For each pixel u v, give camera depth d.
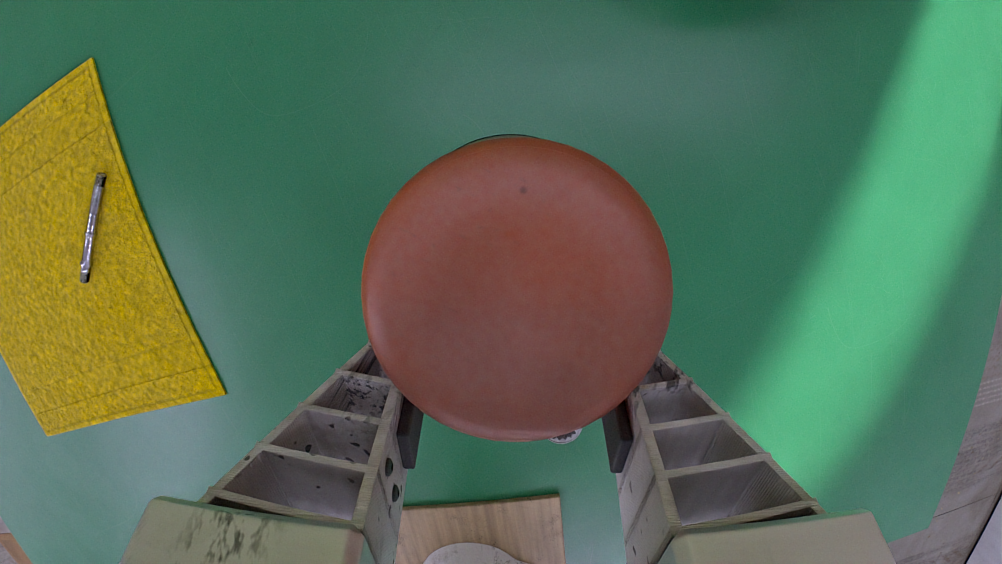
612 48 0.445
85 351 0.546
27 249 0.495
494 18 0.435
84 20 0.409
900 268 0.524
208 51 0.434
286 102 0.457
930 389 0.589
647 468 0.064
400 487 0.075
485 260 0.064
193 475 0.618
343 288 0.525
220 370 0.559
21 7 0.392
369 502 0.056
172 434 0.594
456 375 0.068
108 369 0.555
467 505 0.620
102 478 0.628
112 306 0.525
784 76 0.451
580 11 0.433
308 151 0.475
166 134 0.462
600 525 0.646
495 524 0.630
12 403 0.584
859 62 0.442
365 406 0.081
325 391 0.074
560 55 0.448
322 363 0.556
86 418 0.584
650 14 0.433
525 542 0.643
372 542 0.056
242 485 0.059
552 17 0.435
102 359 0.550
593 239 0.063
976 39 0.421
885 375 0.577
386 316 0.065
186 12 0.418
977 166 0.476
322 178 0.485
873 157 0.478
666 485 0.059
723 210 0.501
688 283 0.528
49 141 0.450
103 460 0.615
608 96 0.462
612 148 0.479
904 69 0.441
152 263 0.507
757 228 0.507
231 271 0.517
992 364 1.606
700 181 0.490
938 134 0.465
